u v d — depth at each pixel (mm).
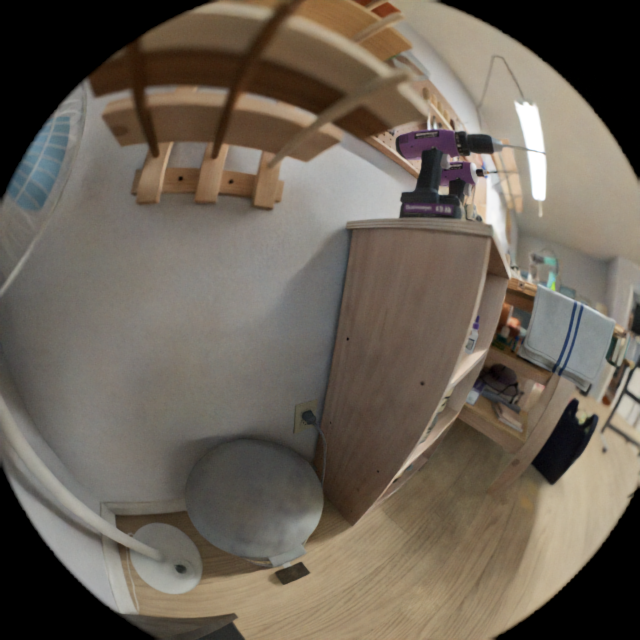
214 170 191
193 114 85
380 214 429
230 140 154
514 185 821
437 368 261
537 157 403
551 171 596
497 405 671
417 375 291
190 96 62
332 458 519
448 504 506
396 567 295
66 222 85
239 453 341
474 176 275
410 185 449
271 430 482
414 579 236
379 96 79
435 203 264
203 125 110
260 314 360
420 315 280
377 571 290
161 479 322
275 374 428
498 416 608
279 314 383
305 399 510
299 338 430
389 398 341
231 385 374
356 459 429
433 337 265
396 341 322
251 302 342
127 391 241
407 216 302
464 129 476
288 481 303
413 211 292
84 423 175
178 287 258
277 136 158
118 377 225
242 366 375
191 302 279
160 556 163
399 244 294
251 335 364
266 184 242
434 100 278
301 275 379
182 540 267
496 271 374
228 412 389
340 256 413
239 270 308
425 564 283
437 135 209
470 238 197
